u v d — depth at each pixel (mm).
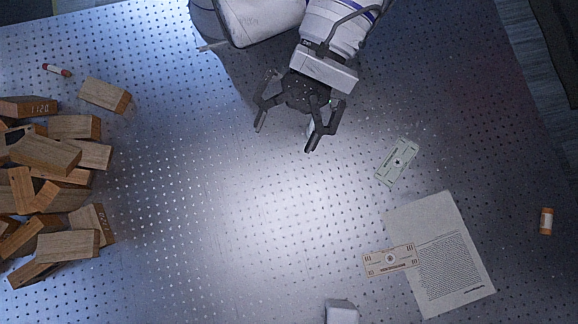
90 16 949
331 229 838
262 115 473
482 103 897
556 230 836
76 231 752
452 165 867
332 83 391
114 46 932
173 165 870
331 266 821
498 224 839
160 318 801
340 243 831
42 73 918
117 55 927
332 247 830
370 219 842
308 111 475
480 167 865
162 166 869
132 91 908
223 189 858
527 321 797
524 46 1714
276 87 908
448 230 836
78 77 916
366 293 810
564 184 858
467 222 840
